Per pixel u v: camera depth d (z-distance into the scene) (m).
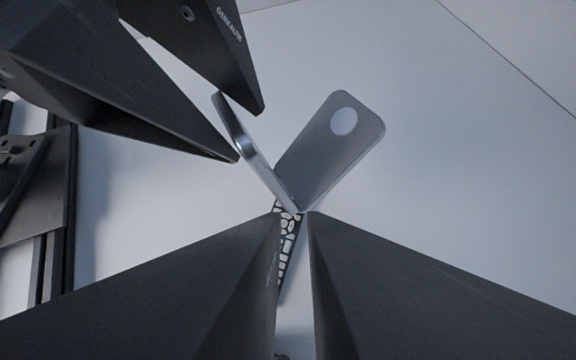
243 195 0.341
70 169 0.351
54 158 0.332
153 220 0.326
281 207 0.310
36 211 0.297
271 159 0.367
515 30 0.431
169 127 0.081
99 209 0.335
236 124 0.109
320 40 0.494
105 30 0.057
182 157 0.371
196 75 0.453
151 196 0.342
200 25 0.093
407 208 0.329
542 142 0.374
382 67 0.455
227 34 0.096
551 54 0.395
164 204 0.337
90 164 0.368
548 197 0.333
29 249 0.311
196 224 0.323
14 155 0.323
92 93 0.059
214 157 0.128
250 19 0.530
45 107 0.087
